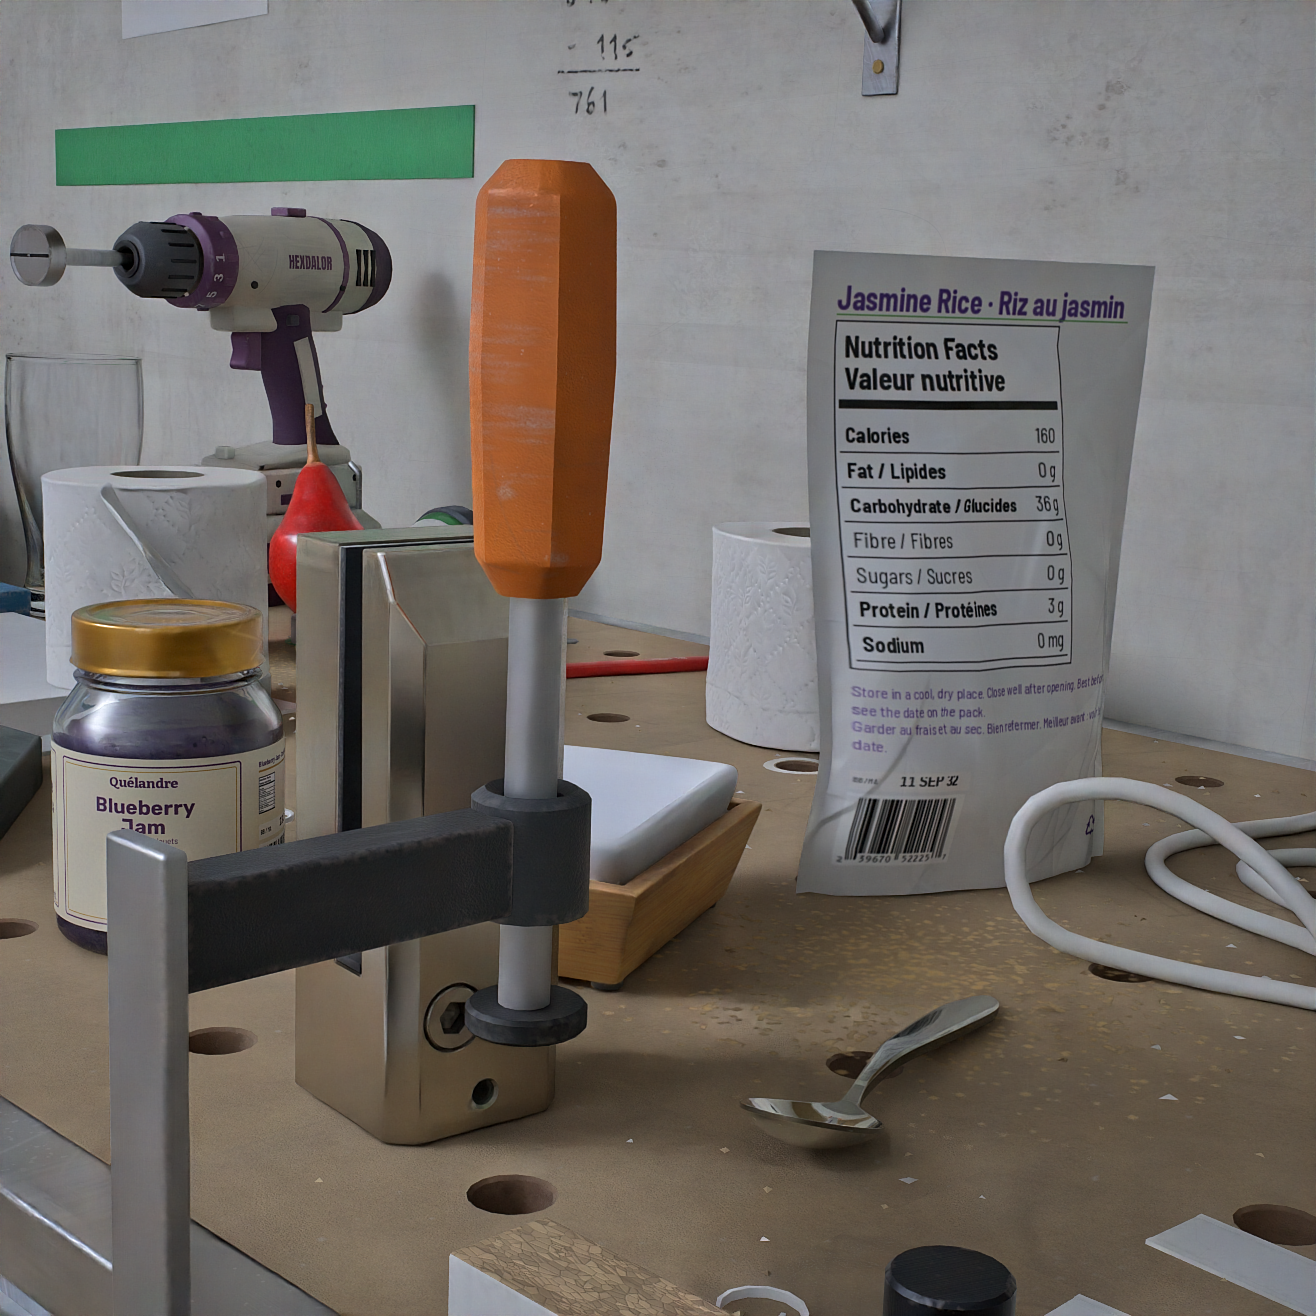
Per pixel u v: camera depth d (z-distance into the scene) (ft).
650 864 2.080
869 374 2.313
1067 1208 1.594
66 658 3.101
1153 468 3.390
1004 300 2.386
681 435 4.177
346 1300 1.412
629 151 4.202
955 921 2.316
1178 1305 1.446
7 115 6.073
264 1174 1.604
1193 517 3.346
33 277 3.850
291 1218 1.531
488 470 1.419
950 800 2.376
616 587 4.364
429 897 1.412
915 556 2.334
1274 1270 1.496
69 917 2.099
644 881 2.011
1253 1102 1.820
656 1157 1.661
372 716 1.618
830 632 2.350
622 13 4.176
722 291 4.053
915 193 3.686
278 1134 1.680
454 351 4.676
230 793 2.074
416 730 1.600
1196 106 3.266
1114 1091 1.834
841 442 2.311
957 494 2.352
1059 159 3.461
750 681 3.147
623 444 4.303
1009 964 2.173
